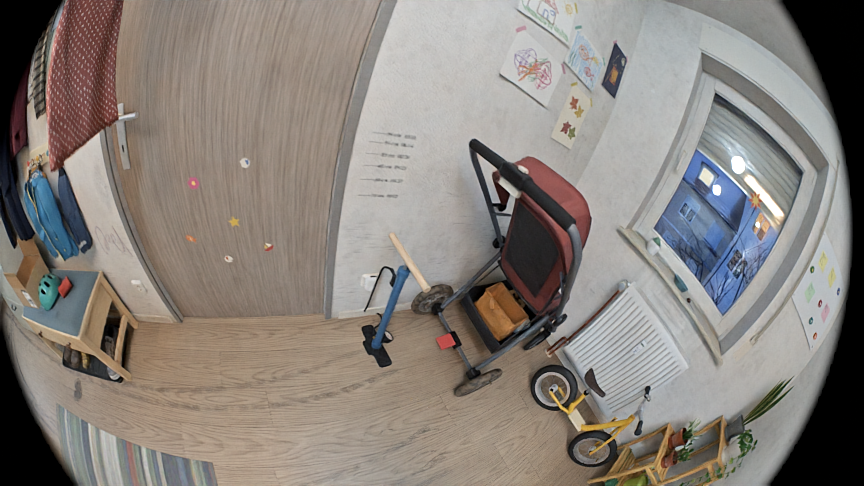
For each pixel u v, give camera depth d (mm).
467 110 748
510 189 572
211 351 770
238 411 629
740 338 299
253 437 570
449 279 1393
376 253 1028
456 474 695
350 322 1232
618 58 746
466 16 509
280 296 1006
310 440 675
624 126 957
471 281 1229
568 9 526
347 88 589
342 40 483
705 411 334
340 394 904
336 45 487
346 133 647
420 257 1158
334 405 851
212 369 708
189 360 666
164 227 533
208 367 703
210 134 474
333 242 888
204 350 752
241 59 389
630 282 999
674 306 729
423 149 792
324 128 642
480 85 696
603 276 1163
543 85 760
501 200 879
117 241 389
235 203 650
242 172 602
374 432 802
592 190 1219
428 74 618
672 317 729
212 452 406
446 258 1245
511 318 1183
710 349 461
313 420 756
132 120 271
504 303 1227
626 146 973
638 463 544
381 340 1129
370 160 745
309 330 1108
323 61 505
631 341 864
